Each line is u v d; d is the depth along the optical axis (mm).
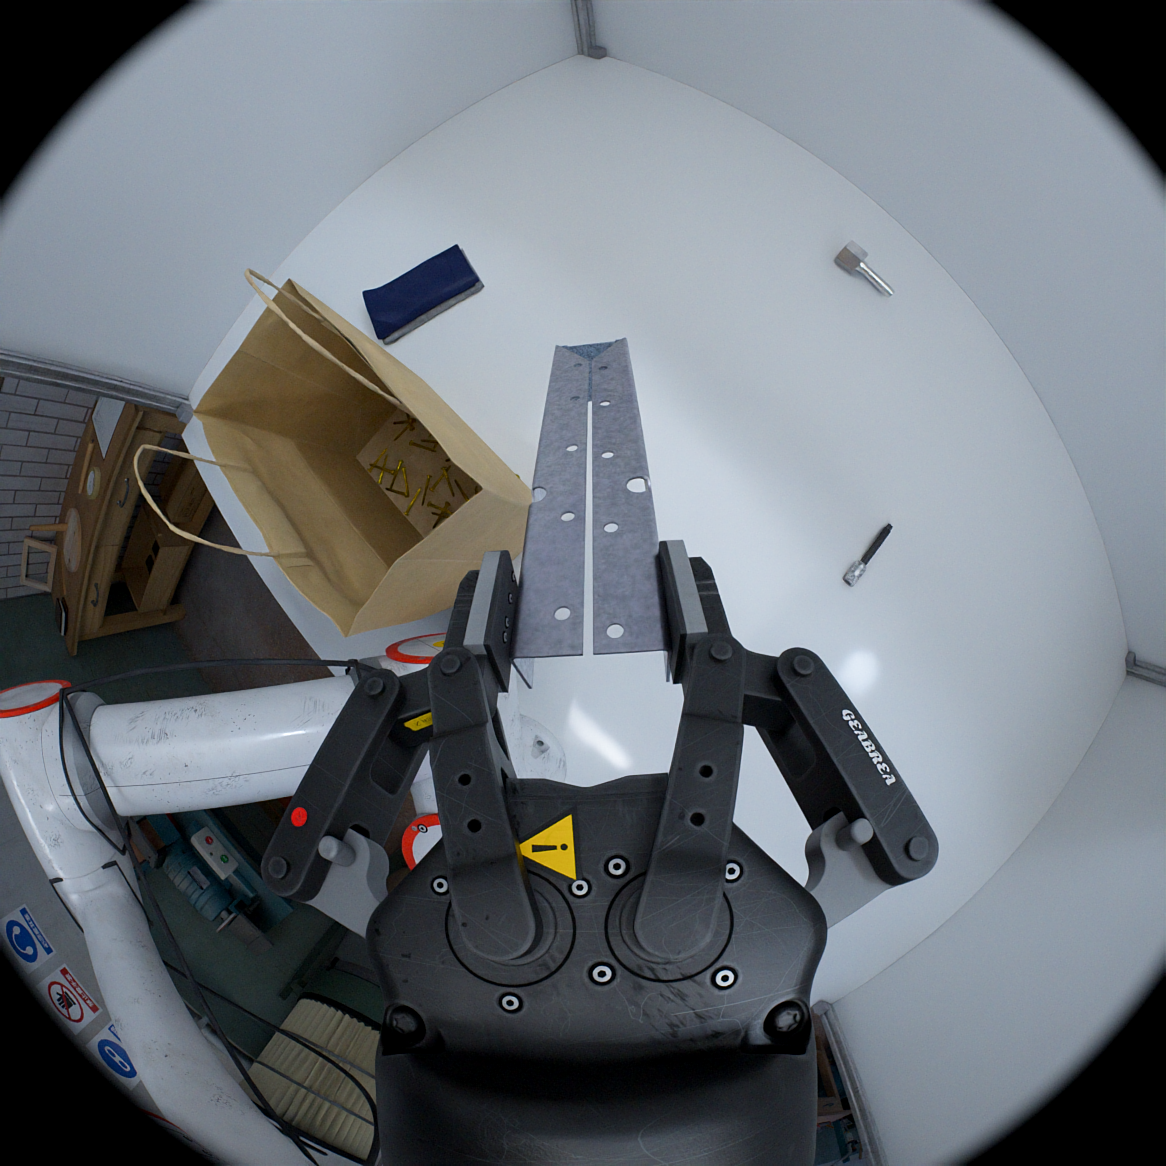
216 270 408
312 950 974
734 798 65
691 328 485
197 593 1562
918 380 463
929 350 456
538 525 145
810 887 63
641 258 481
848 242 415
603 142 464
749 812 525
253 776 227
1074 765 471
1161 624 305
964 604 481
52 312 155
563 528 142
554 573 132
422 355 510
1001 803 493
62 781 108
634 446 163
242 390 280
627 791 75
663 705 521
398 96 357
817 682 85
